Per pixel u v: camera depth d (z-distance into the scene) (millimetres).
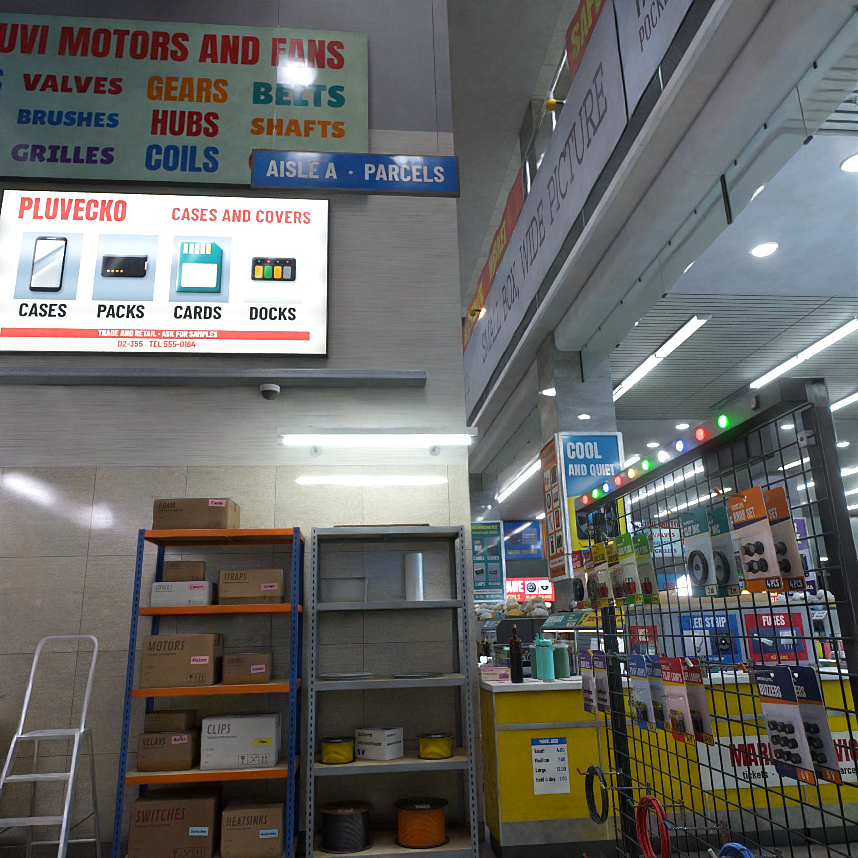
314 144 5565
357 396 5097
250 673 4119
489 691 4264
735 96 5122
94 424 4862
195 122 5518
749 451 1271
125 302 5064
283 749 4413
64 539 4635
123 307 5052
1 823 3595
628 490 1803
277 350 5072
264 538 4683
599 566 1833
